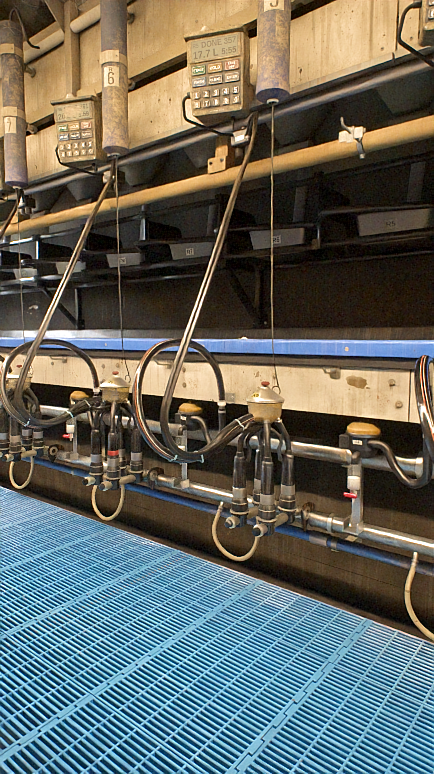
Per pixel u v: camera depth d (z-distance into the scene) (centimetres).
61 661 143.6
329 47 165.4
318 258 359.2
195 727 118.9
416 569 160.3
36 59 265.1
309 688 132.2
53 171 258.7
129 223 477.7
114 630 159.3
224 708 126.0
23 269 521.3
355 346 161.0
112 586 185.1
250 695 129.3
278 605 172.8
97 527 244.0
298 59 172.5
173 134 207.1
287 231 327.1
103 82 203.1
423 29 125.5
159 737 117.2
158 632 156.5
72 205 493.1
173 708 125.6
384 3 153.8
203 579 190.7
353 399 165.2
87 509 300.5
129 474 236.1
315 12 167.6
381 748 113.3
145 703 127.1
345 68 160.4
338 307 352.3
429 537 177.6
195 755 111.0
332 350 166.0
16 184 253.0
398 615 186.5
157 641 152.1
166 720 120.9
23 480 343.1
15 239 601.2
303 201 338.7
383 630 158.9
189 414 208.9
